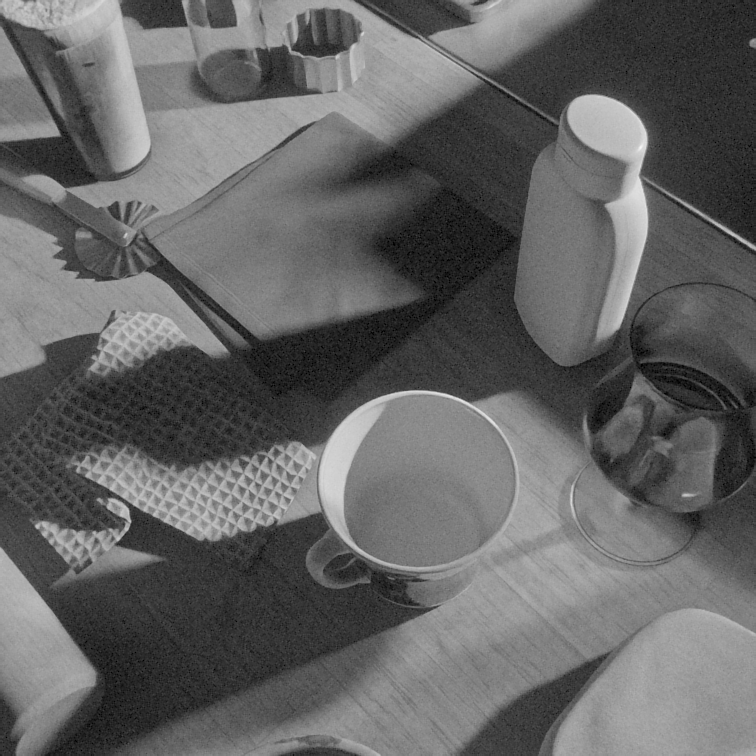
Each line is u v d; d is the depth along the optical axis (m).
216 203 0.581
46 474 0.480
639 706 0.378
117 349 0.487
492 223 0.562
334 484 0.405
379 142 0.601
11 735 0.375
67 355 0.530
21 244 0.578
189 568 0.455
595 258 0.424
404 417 0.422
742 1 0.672
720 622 0.397
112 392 0.481
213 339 0.531
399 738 0.407
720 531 0.452
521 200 0.577
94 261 0.563
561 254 0.443
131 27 0.692
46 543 0.467
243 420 0.484
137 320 0.500
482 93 0.632
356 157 0.598
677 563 0.444
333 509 0.394
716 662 0.386
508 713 0.411
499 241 0.553
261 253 0.558
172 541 0.464
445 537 0.449
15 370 0.526
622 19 0.668
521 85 0.635
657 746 0.370
